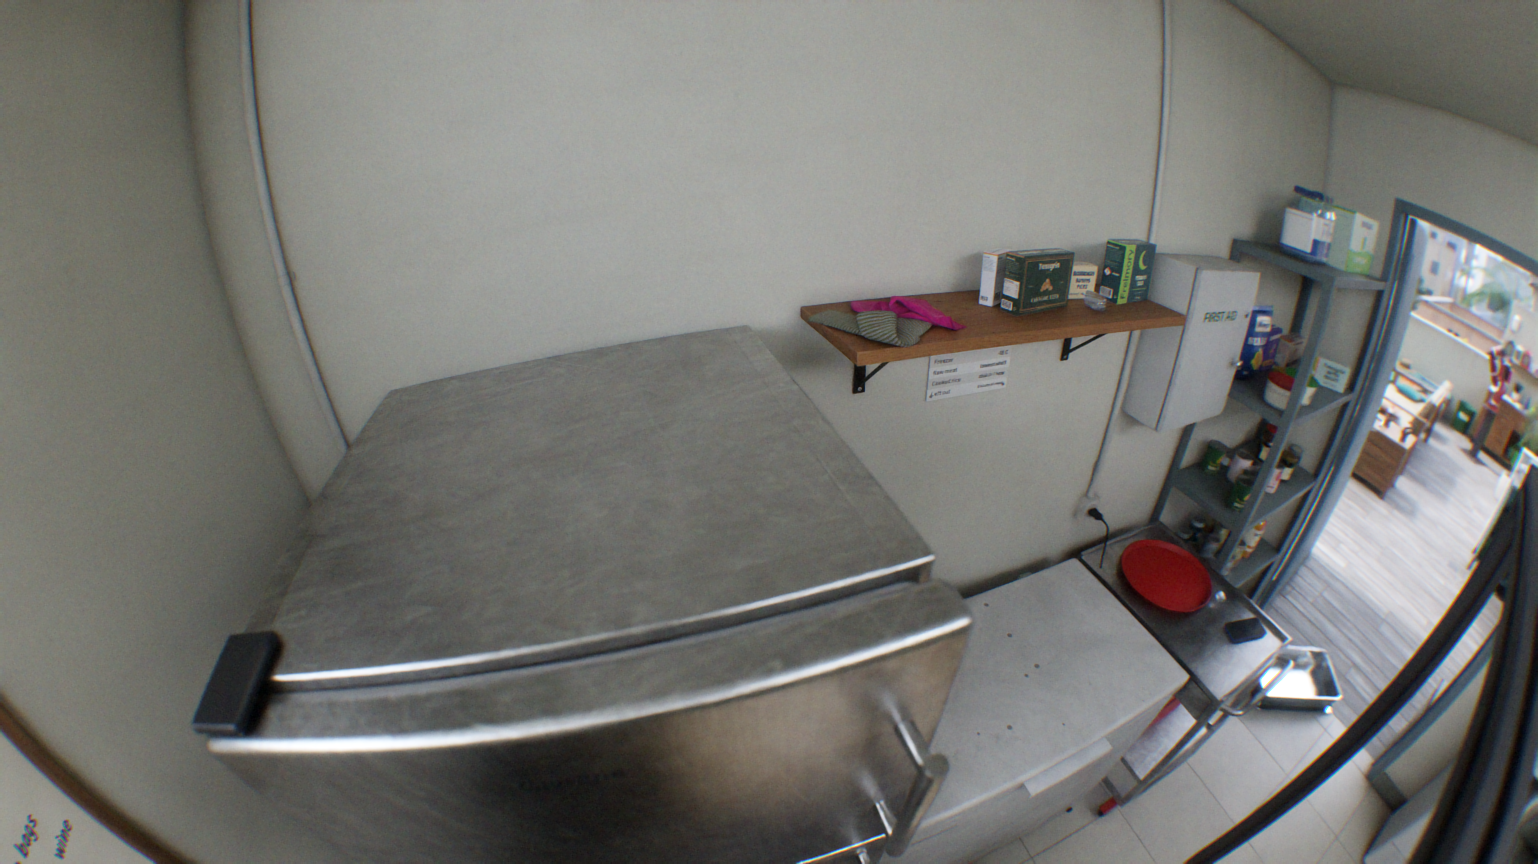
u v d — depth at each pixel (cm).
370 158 61.2
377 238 67.5
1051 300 90.5
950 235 95.5
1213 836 121.3
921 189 89.4
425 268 72.5
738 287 89.8
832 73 75.1
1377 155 93.2
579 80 66.0
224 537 56.0
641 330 88.7
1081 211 100.4
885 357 76.3
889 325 75.4
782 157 80.5
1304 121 104.2
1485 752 6.0
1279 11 68.7
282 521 72.8
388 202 65.5
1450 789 7.2
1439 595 166.1
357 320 72.3
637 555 41.2
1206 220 111.8
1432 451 298.2
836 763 40.2
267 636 30.1
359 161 60.8
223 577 53.8
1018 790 96.6
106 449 33.5
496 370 76.7
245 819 40.2
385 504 47.6
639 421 60.0
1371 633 168.3
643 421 60.0
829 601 38.6
